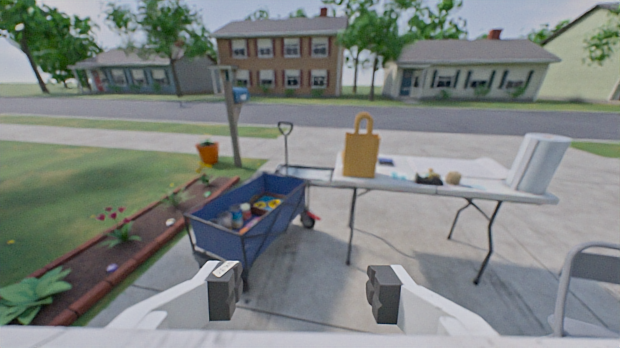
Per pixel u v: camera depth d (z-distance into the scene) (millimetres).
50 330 50
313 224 2032
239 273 97
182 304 75
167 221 2077
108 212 2320
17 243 1868
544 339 51
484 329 62
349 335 51
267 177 2086
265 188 2139
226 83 3058
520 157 1195
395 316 86
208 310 85
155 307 67
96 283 1466
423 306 75
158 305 68
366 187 1332
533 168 1147
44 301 1272
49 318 1247
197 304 80
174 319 73
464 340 50
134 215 2165
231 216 1636
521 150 1194
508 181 1268
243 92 3416
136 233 1951
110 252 1732
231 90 3139
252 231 1307
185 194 2415
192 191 2708
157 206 2195
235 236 1250
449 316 68
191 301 78
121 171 3381
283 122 1819
